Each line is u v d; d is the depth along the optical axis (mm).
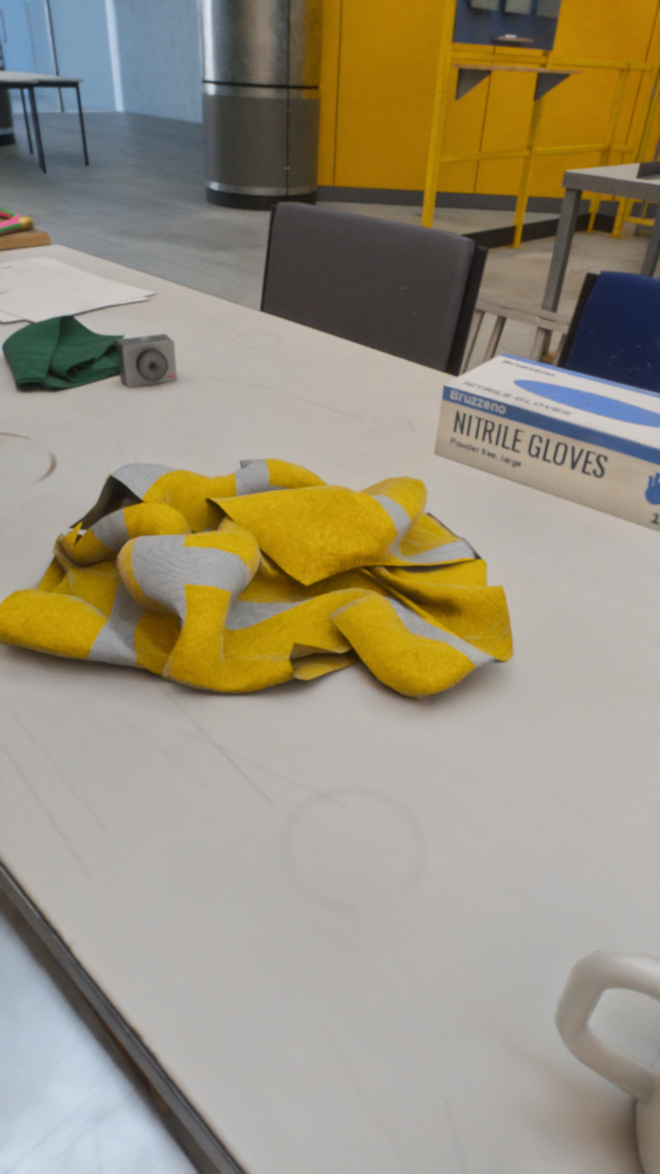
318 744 400
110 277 1171
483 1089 269
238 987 294
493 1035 284
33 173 6946
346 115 6052
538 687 445
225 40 5299
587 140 6149
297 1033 282
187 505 542
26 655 447
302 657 456
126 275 1186
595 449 604
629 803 378
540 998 296
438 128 4155
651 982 221
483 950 311
